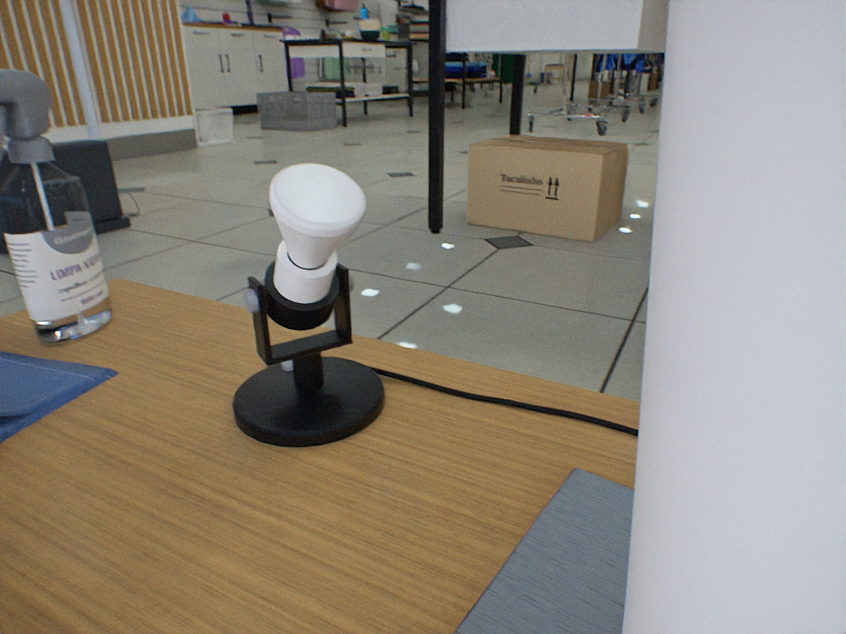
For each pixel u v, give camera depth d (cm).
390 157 308.1
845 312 7.6
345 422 43.2
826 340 7.9
